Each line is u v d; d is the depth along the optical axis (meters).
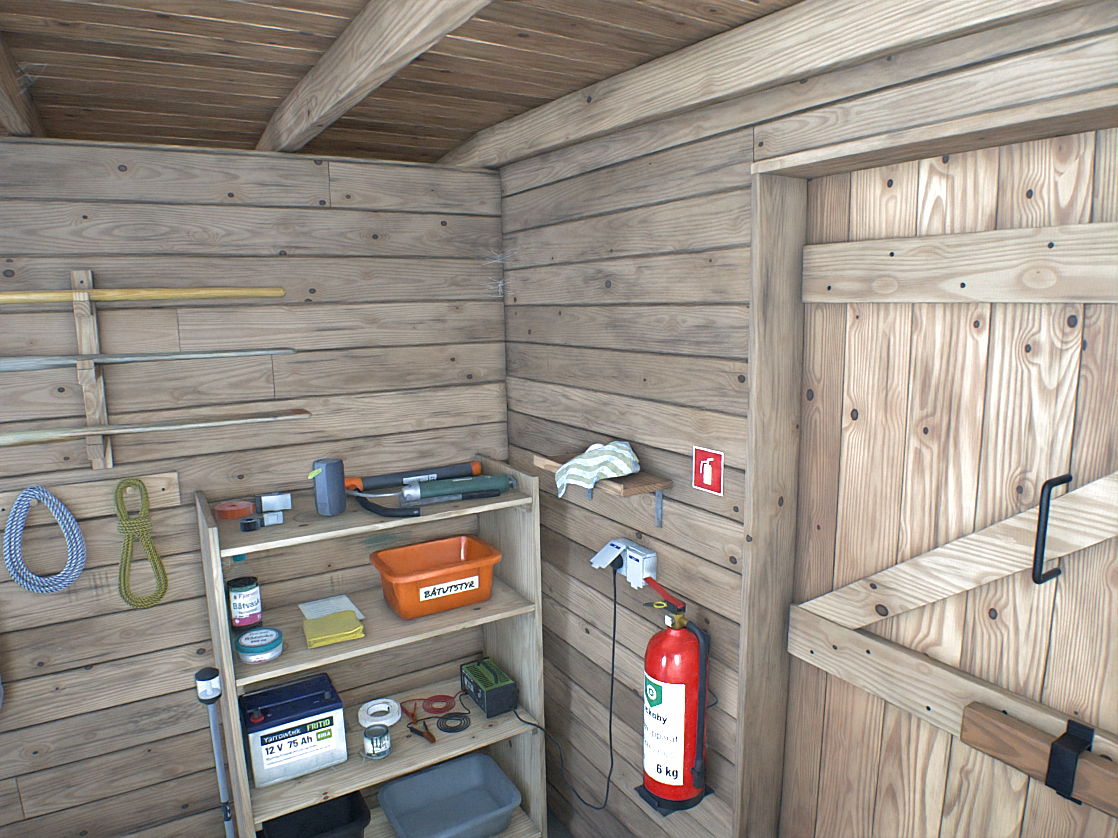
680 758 1.626
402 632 1.986
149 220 1.849
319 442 2.169
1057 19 0.926
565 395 2.146
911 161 1.285
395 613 2.111
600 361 1.970
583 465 1.799
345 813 2.232
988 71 1.017
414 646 2.421
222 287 1.890
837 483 1.504
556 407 2.199
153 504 1.923
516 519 2.218
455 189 2.288
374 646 1.909
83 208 1.765
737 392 1.534
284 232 2.033
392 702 2.304
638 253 1.778
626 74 1.668
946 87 1.074
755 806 1.672
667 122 1.636
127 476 1.895
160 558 1.913
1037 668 1.174
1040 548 1.082
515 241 2.320
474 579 2.147
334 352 2.154
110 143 1.777
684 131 1.590
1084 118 0.949
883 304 1.368
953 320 1.251
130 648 1.955
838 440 1.491
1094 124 0.980
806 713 1.635
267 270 2.023
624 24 1.364
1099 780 1.029
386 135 2.345
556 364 2.174
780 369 1.513
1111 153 1.008
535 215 2.195
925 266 1.255
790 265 1.489
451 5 0.953
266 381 2.061
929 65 1.092
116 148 1.788
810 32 1.219
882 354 1.382
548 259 2.153
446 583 2.099
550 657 2.400
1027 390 1.152
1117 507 1.029
